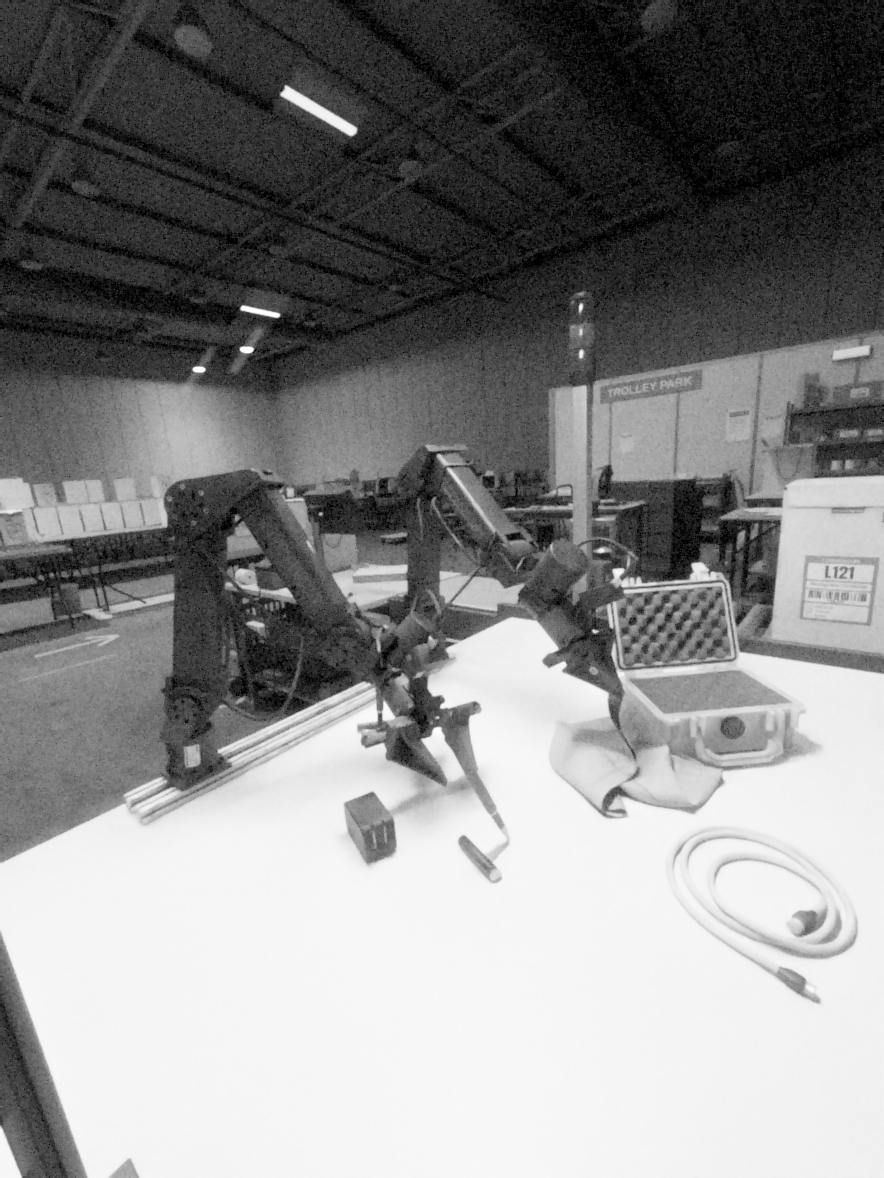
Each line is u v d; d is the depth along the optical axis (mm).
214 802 660
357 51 9307
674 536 5037
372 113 10916
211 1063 360
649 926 442
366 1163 302
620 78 8342
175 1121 328
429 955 430
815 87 11054
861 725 736
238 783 699
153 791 666
